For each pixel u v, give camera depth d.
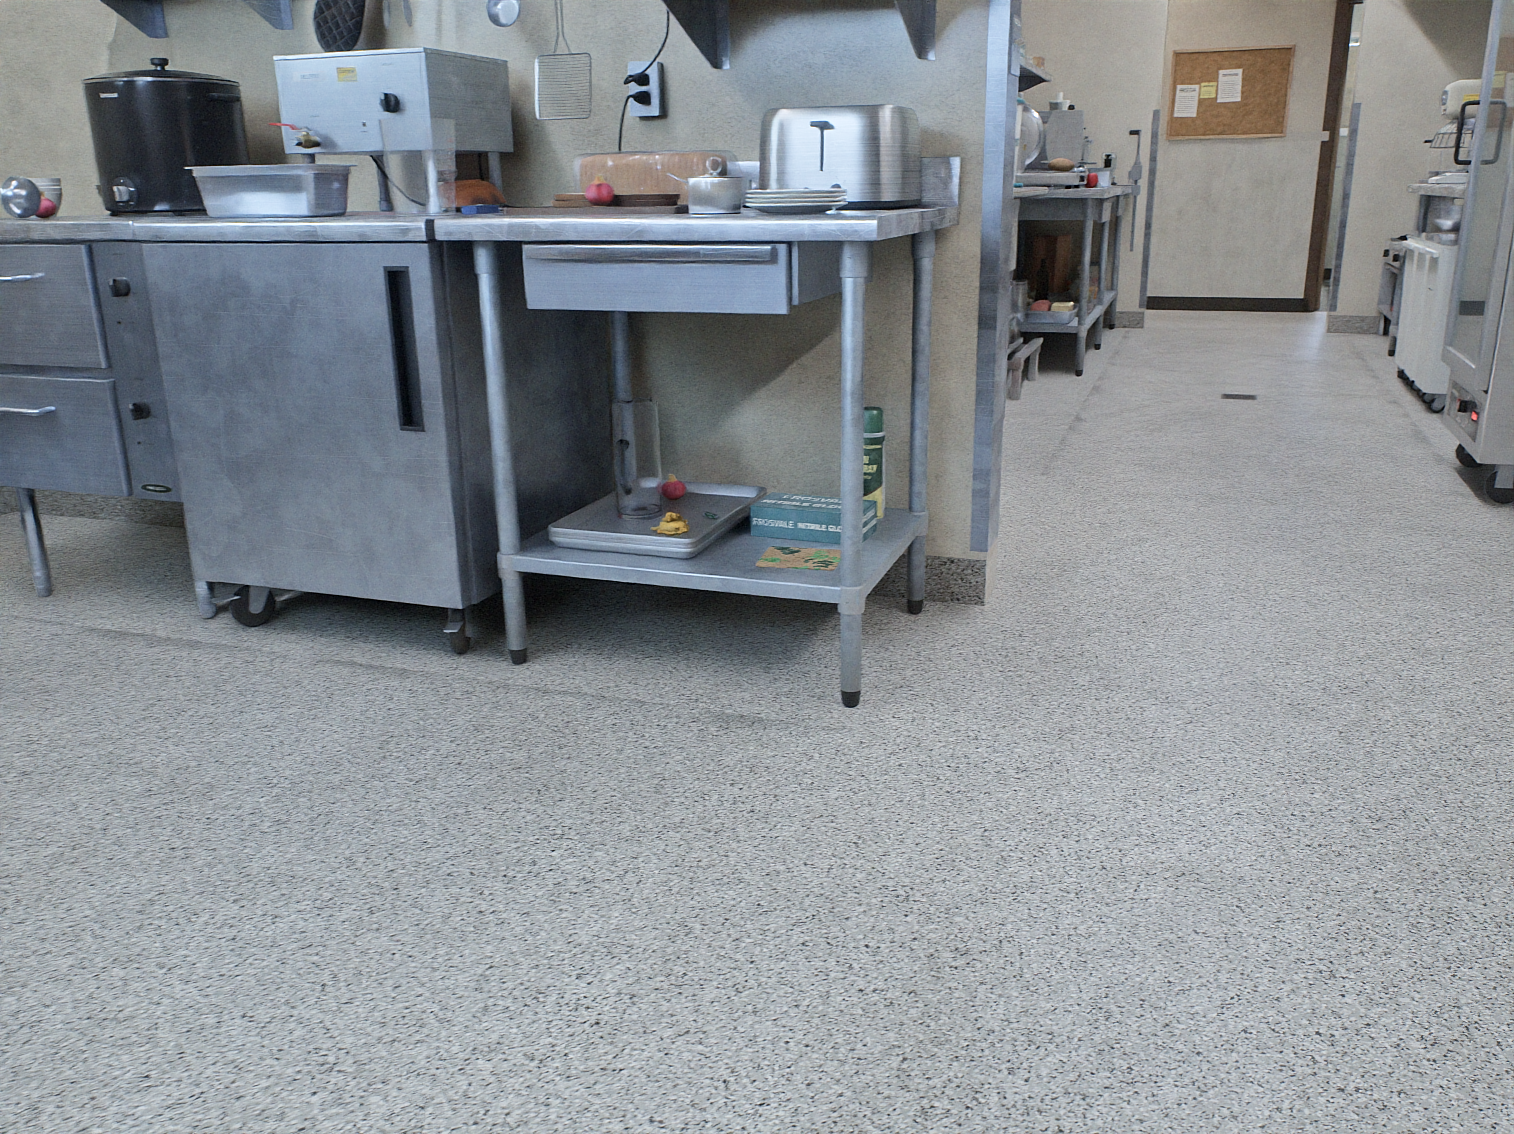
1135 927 1.626
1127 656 2.545
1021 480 4.041
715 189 2.179
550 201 2.946
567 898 1.713
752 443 2.946
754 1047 1.412
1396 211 7.346
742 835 1.871
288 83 2.636
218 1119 1.316
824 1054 1.399
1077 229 7.981
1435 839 1.829
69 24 3.271
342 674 2.516
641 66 2.739
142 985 1.540
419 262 2.289
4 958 1.599
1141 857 1.793
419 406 2.377
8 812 1.976
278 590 3.051
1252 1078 1.351
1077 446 4.538
